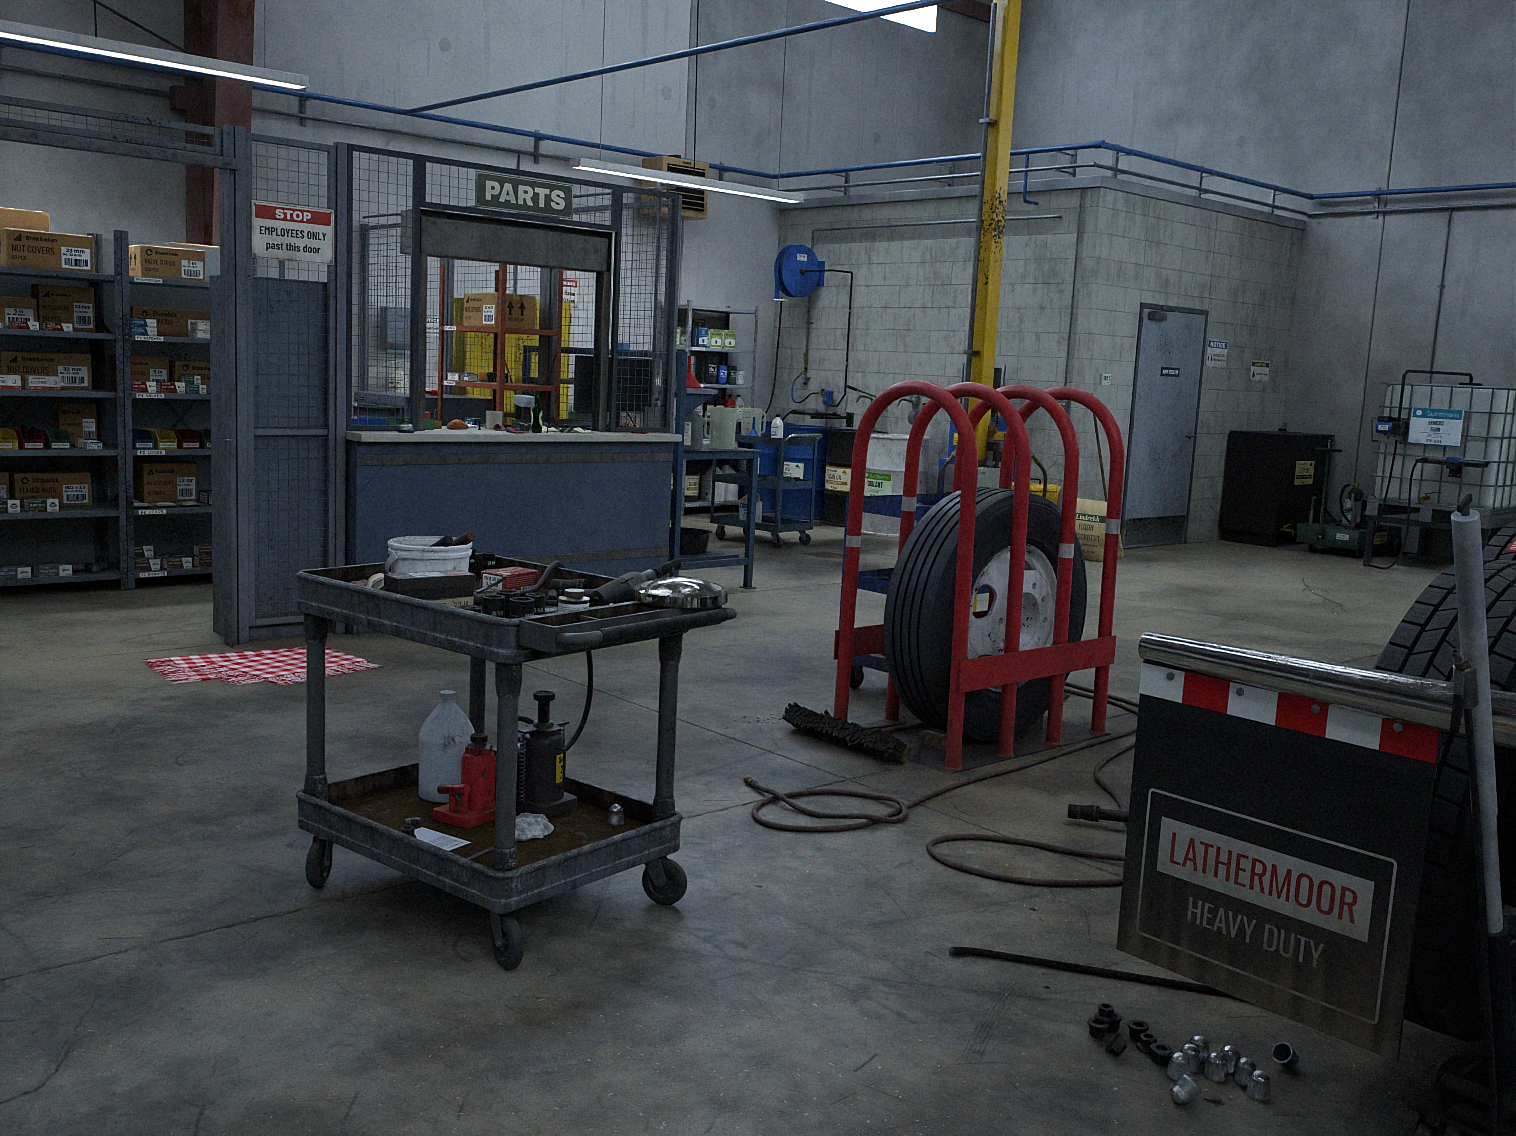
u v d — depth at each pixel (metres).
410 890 3.692
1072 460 5.304
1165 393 12.121
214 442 6.652
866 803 4.626
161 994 3.041
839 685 5.446
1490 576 2.826
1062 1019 3.135
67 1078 2.681
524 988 3.156
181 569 7.992
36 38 7.394
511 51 11.599
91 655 6.189
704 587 3.413
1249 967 2.706
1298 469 12.781
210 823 4.126
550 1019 3.015
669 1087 2.758
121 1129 2.518
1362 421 13.033
